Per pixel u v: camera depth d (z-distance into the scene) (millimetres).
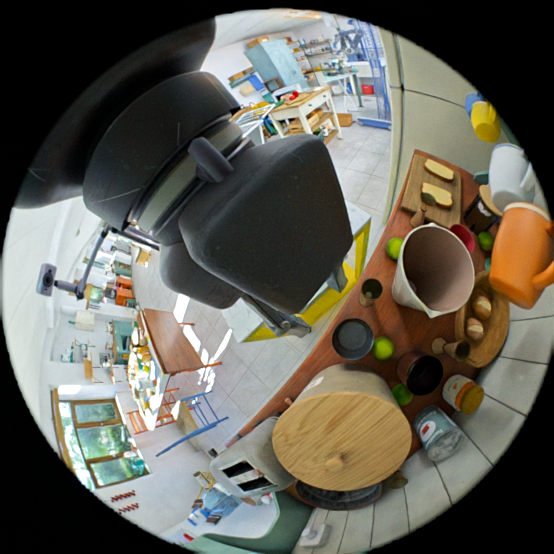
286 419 195
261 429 290
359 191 1345
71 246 1550
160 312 1478
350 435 146
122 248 4835
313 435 167
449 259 174
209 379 1633
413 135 334
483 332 179
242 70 1090
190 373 1803
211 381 1613
